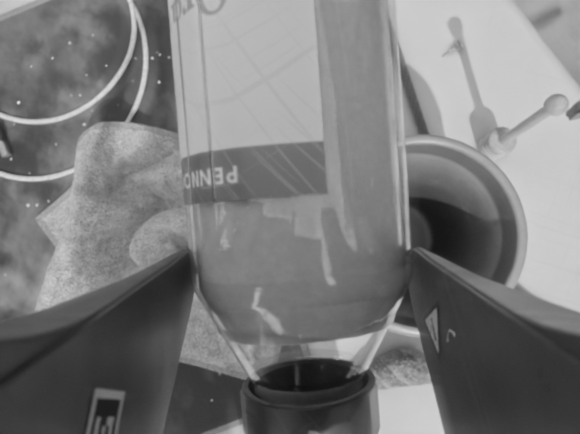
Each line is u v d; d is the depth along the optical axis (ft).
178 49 0.402
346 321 0.389
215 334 1.164
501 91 1.192
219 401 1.163
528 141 1.178
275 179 0.365
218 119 0.373
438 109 1.199
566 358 0.207
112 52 1.254
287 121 0.364
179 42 0.399
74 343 0.239
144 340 0.337
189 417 1.165
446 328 0.362
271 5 0.361
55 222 1.214
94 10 1.267
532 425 0.239
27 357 0.205
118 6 1.264
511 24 1.204
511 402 0.261
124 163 1.193
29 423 0.203
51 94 1.256
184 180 0.413
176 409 1.168
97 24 1.263
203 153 0.382
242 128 0.366
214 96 0.374
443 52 1.210
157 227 1.036
